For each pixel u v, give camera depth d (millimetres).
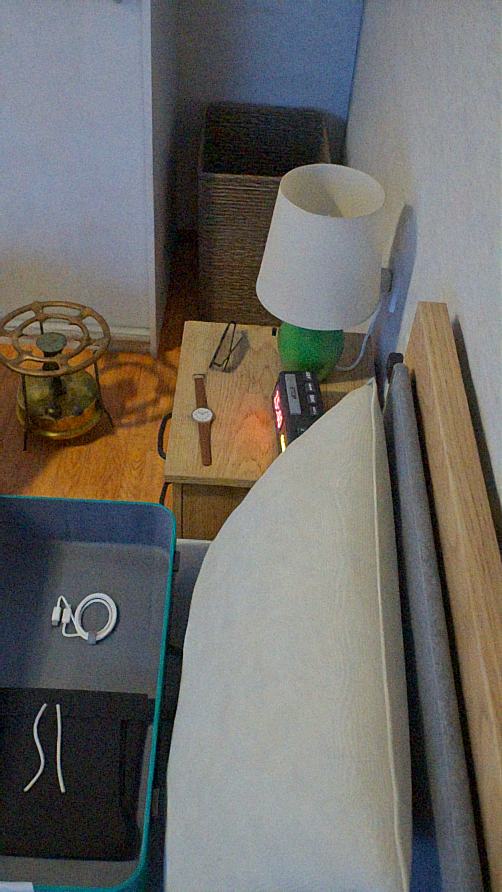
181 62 2479
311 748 760
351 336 1713
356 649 814
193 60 2473
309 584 885
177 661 1209
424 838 759
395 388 1077
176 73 2473
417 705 829
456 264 1137
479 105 1069
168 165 2431
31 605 1239
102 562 1301
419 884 765
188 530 1552
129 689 1158
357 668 800
